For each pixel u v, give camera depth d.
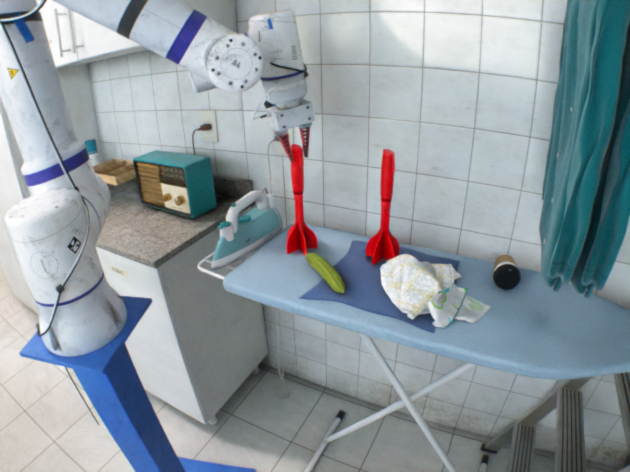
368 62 1.011
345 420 1.542
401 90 1.006
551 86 0.819
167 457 0.970
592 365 0.623
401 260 0.924
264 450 1.414
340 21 0.990
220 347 1.419
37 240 0.550
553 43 0.770
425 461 1.338
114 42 0.966
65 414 1.490
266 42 0.728
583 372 0.621
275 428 1.511
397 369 1.461
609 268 0.490
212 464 1.334
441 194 1.085
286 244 1.091
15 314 2.132
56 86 0.644
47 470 1.222
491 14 0.809
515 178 0.965
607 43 0.373
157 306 1.154
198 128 1.311
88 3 0.477
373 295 0.867
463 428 1.444
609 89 0.388
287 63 0.760
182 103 1.372
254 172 1.359
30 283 0.591
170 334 1.195
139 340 1.339
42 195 0.627
